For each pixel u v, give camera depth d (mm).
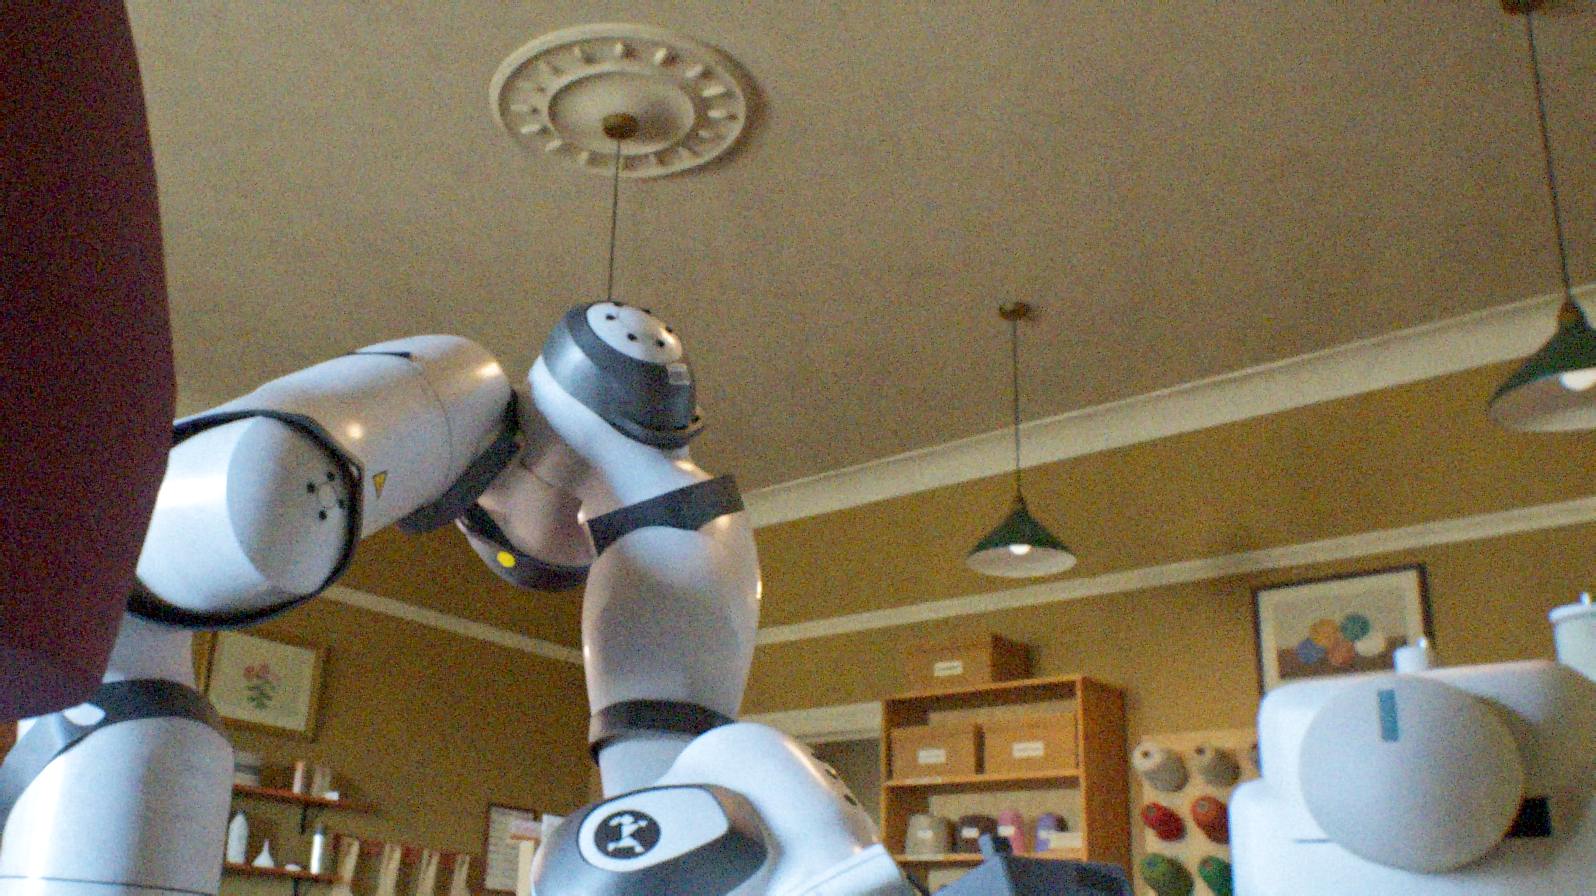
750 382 5822
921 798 6030
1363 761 569
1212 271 4711
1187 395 5591
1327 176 4150
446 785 6983
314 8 3758
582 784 7568
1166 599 5542
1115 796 5390
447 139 4298
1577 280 4598
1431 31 3529
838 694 6564
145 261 345
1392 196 4223
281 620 6528
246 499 715
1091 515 5858
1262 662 5205
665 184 4449
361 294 5321
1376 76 3708
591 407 954
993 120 4009
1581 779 539
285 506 721
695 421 989
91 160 327
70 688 340
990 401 5828
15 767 745
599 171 4374
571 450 974
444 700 7062
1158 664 5503
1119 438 5834
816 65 3832
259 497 717
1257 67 3708
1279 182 4196
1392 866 558
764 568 7071
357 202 4688
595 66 3873
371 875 6615
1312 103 3833
